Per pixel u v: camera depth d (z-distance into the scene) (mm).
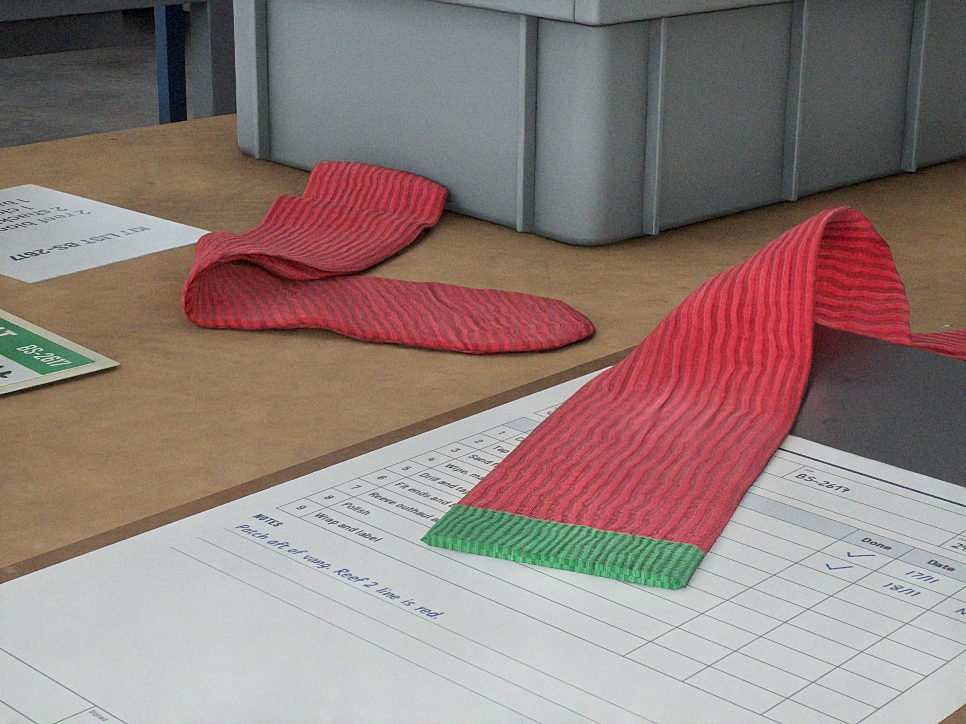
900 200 898
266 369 643
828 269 624
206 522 504
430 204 841
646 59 790
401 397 616
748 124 850
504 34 805
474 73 825
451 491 527
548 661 429
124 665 425
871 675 425
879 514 515
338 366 647
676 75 806
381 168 869
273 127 948
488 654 432
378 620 449
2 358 643
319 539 494
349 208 825
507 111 814
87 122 5715
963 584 472
